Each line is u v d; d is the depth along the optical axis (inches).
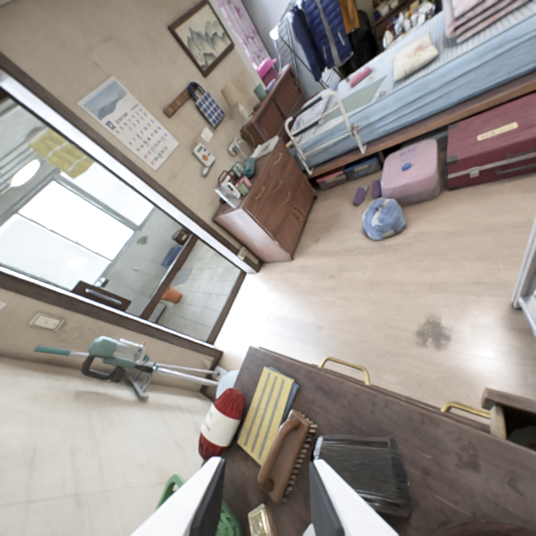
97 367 50.10
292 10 108.34
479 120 49.30
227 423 18.34
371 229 58.12
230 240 78.58
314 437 15.69
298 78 153.02
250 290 85.12
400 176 56.75
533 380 30.39
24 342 41.89
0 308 39.72
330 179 85.21
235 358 69.87
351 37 124.37
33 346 42.75
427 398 36.23
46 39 44.45
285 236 74.33
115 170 56.82
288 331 62.29
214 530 2.36
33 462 21.03
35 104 44.96
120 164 53.45
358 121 65.46
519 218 41.89
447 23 50.12
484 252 42.47
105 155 52.30
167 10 62.61
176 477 16.71
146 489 23.27
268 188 67.82
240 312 81.46
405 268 50.70
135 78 56.38
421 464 11.77
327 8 104.87
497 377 32.64
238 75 82.02
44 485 19.25
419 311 44.01
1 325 39.84
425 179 52.53
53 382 37.74
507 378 31.97
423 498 11.10
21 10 41.97
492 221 44.56
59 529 16.39
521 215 41.95
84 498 19.55
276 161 70.79
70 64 47.12
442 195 54.96
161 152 60.86
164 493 16.60
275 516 14.60
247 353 24.39
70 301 46.58
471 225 46.70
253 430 18.36
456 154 48.17
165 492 16.61
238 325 78.02
